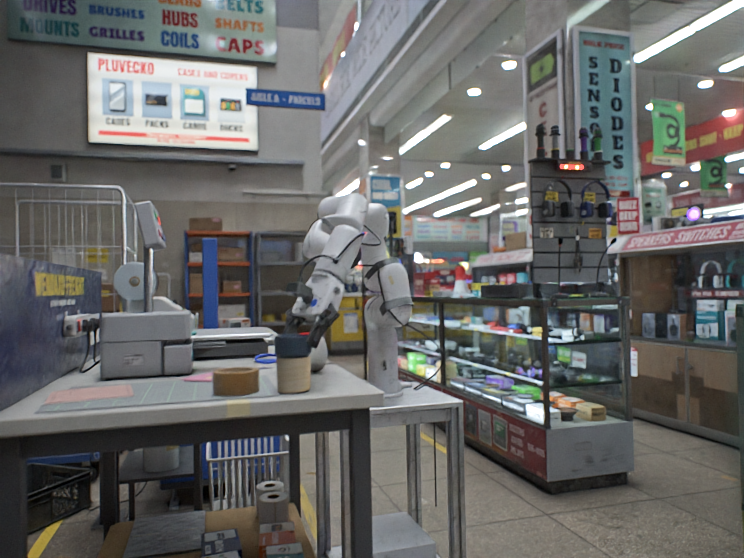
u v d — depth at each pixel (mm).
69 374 1563
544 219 2916
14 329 1158
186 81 8597
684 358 3811
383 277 1698
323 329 1227
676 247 3885
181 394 1207
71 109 8210
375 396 1199
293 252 9046
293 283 1237
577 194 2973
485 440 3375
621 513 2533
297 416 1186
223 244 8752
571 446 2795
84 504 2713
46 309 1385
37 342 1310
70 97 8210
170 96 8529
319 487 1893
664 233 4110
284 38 9080
